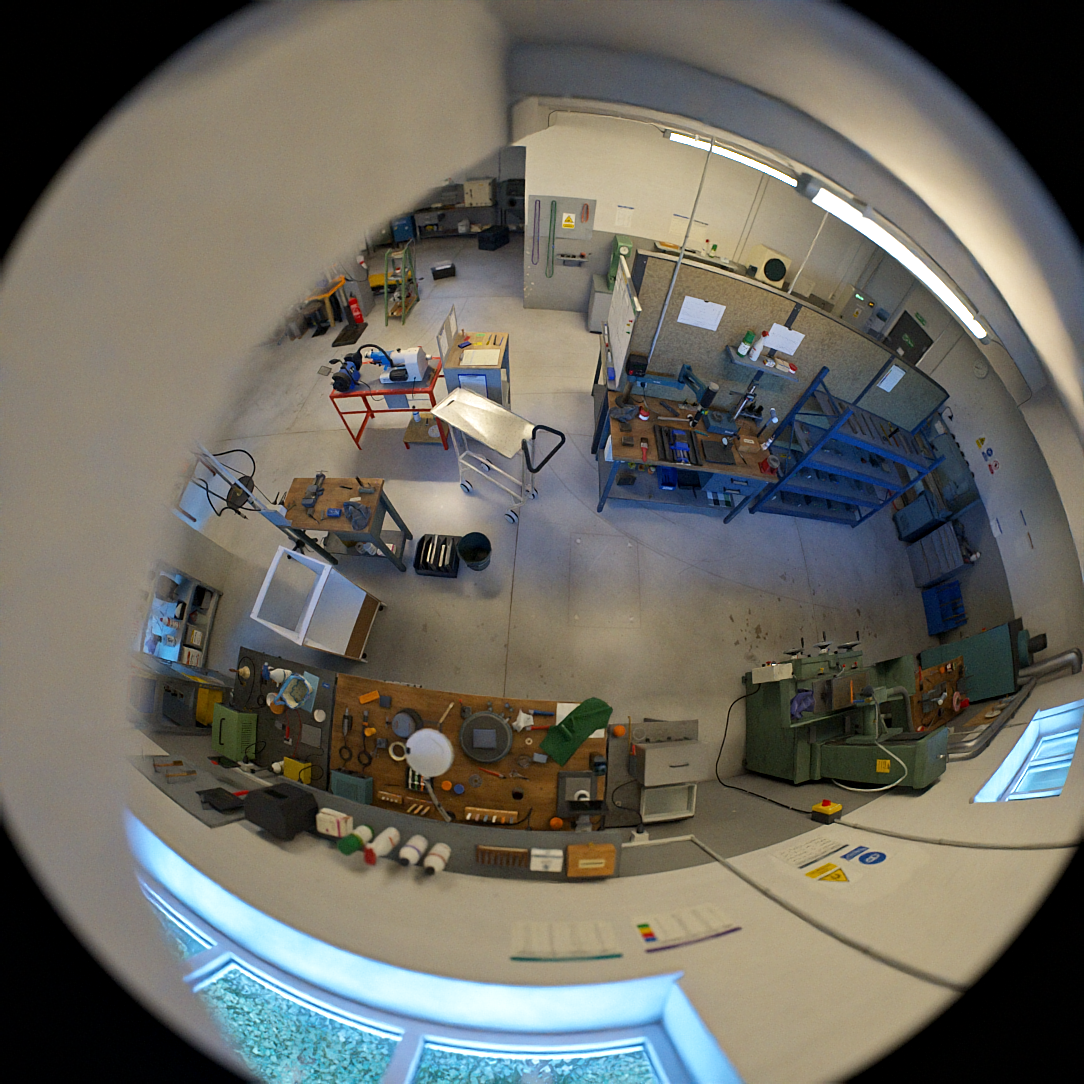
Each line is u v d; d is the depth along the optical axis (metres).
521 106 0.474
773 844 0.939
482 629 2.644
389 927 0.495
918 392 1.785
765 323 1.799
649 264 1.601
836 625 2.749
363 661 2.397
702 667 2.583
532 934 0.571
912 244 0.720
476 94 0.221
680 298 1.783
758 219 2.631
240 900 0.316
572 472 3.275
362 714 1.575
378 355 2.375
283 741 1.441
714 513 3.183
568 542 2.979
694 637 2.685
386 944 0.418
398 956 0.384
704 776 1.332
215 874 0.363
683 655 2.622
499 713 1.641
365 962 0.318
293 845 0.745
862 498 2.765
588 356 4.043
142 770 0.560
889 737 1.146
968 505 2.144
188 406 0.085
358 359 2.399
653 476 3.068
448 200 5.283
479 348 2.542
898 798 0.830
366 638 2.414
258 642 2.419
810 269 3.010
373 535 2.143
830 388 2.138
